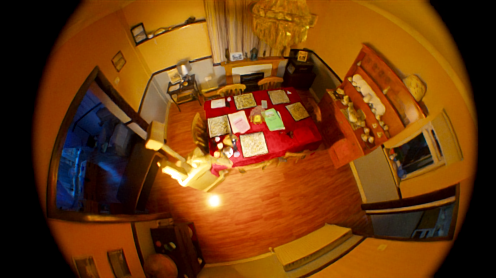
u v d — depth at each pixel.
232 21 1.367
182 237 1.181
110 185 1.745
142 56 1.475
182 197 1.918
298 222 1.849
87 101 1.312
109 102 0.961
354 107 1.913
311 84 2.959
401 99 0.968
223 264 1.417
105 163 1.940
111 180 1.801
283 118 1.804
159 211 1.747
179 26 1.336
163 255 0.818
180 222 1.723
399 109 1.042
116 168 1.947
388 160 1.322
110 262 0.302
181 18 1.251
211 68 2.394
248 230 1.774
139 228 0.934
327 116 2.243
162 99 2.397
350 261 0.689
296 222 1.850
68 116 0.291
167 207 1.804
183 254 1.044
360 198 2.008
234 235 1.723
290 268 0.973
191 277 0.894
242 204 1.957
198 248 1.492
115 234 0.557
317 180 2.177
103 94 0.820
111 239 0.477
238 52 1.904
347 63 1.741
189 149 2.307
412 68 0.647
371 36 1.026
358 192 2.066
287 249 1.360
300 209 1.948
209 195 1.982
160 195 1.878
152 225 1.191
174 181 2.023
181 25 1.356
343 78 1.978
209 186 1.843
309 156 2.375
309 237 1.504
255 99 1.931
